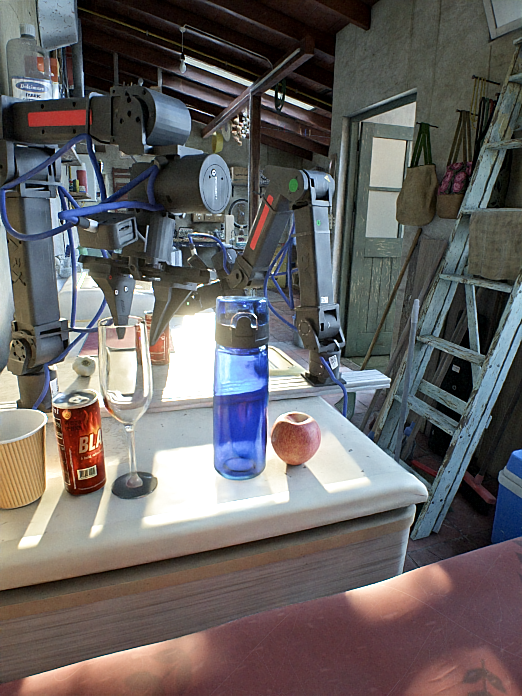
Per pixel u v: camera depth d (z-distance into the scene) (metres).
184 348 1.122
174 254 4.879
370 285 3.894
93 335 1.211
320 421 0.739
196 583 0.497
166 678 0.265
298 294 7.349
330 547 0.546
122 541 0.451
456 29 2.242
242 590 0.523
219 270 1.031
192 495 0.530
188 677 0.265
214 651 0.283
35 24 2.347
